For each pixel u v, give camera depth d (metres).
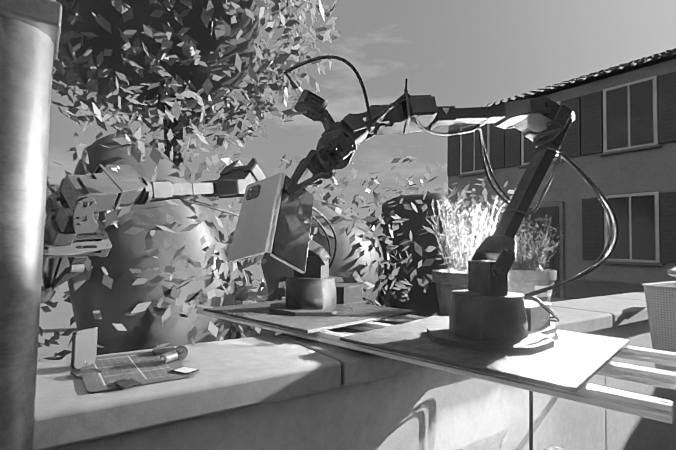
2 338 0.349
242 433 0.626
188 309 1.663
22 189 0.362
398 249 2.715
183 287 1.776
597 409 1.270
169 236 1.692
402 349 0.679
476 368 0.590
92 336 0.648
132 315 1.672
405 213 2.792
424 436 0.845
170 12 4.856
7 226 0.352
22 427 0.364
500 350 0.674
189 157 2.049
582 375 0.557
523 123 0.819
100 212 1.716
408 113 0.726
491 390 0.974
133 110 5.780
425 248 2.668
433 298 2.594
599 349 0.705
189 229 1.692
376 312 1.055
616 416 1.342
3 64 0.353
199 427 0.590
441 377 0.878
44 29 0.375
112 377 0.587
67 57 4.996
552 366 0.597
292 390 0.648
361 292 1.200
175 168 1.996
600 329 1.243
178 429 0.574
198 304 1.800
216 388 0.580
